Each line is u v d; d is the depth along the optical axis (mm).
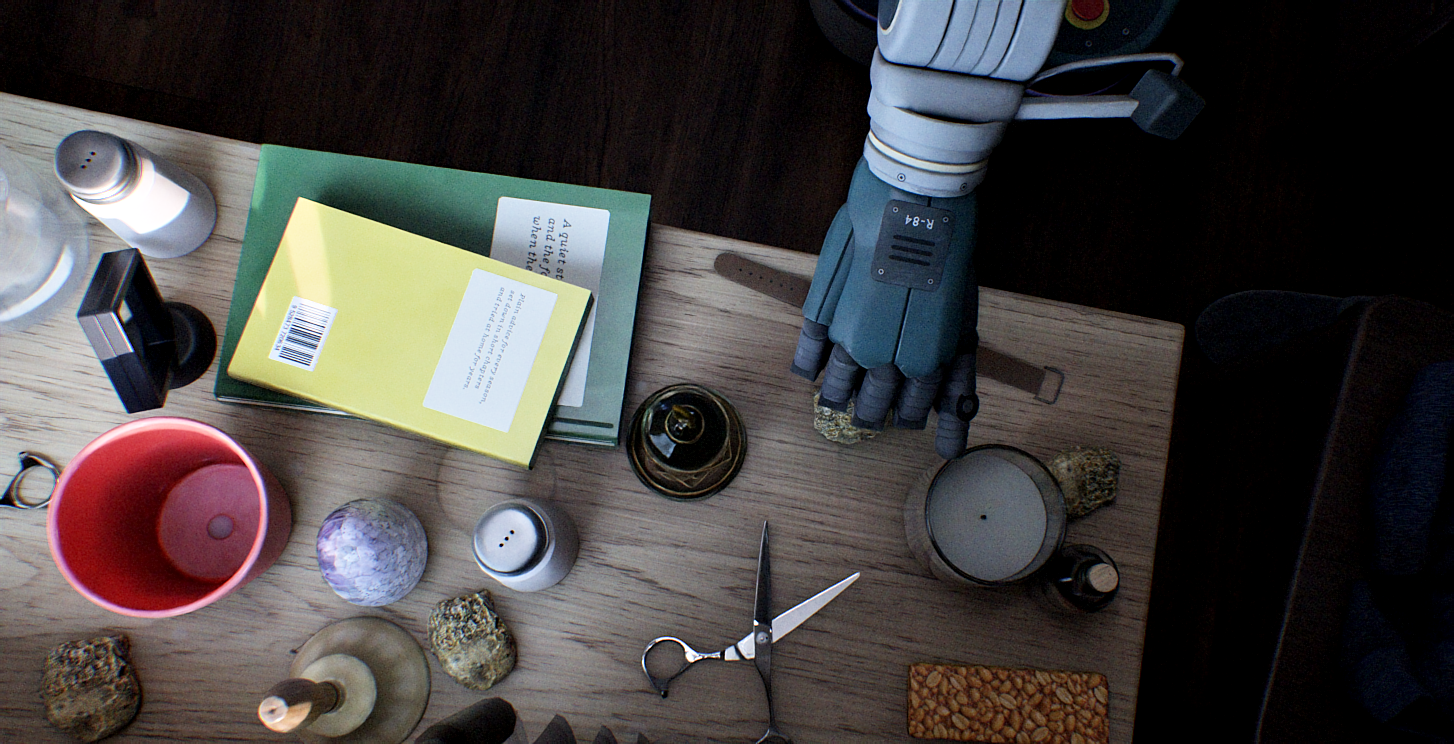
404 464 826
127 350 751
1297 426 1591
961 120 612
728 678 811
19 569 806
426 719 800
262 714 644
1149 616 1544
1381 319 1144
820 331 658
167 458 782
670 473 792
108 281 760
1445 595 1069
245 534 806
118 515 770
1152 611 1545
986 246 1615
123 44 1613
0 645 798
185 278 840
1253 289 1619
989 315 858
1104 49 1407
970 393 683
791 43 1650
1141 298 1611
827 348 709
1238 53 1672
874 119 622
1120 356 857
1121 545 835
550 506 783
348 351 778
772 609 819
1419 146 1659
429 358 780
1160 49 1669
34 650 798
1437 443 1056
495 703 388
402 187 822
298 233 790
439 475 825
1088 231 1623
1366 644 1070
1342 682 1049
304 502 819
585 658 809
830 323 655
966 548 777
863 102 1641
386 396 775
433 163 1604
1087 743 799
